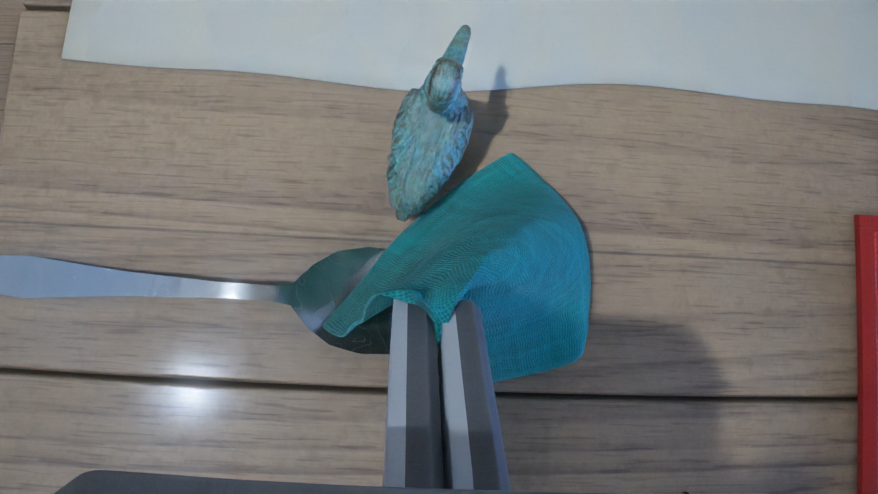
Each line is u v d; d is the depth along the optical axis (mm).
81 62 257
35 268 244
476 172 265
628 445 259
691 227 272
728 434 264
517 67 272
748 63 282
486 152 268
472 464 96
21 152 251
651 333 266
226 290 238
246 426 247
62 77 256
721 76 280
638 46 278
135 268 250
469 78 270
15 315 244
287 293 241
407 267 230
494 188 254
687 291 269
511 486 253
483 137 269
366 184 262
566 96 274
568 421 258
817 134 283
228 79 262
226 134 259
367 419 252
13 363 241
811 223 278
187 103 259
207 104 260
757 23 285
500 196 245
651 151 275
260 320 252
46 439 239
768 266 274
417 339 124
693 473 260
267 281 254
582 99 275
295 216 258
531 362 252
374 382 253
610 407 261
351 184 262
